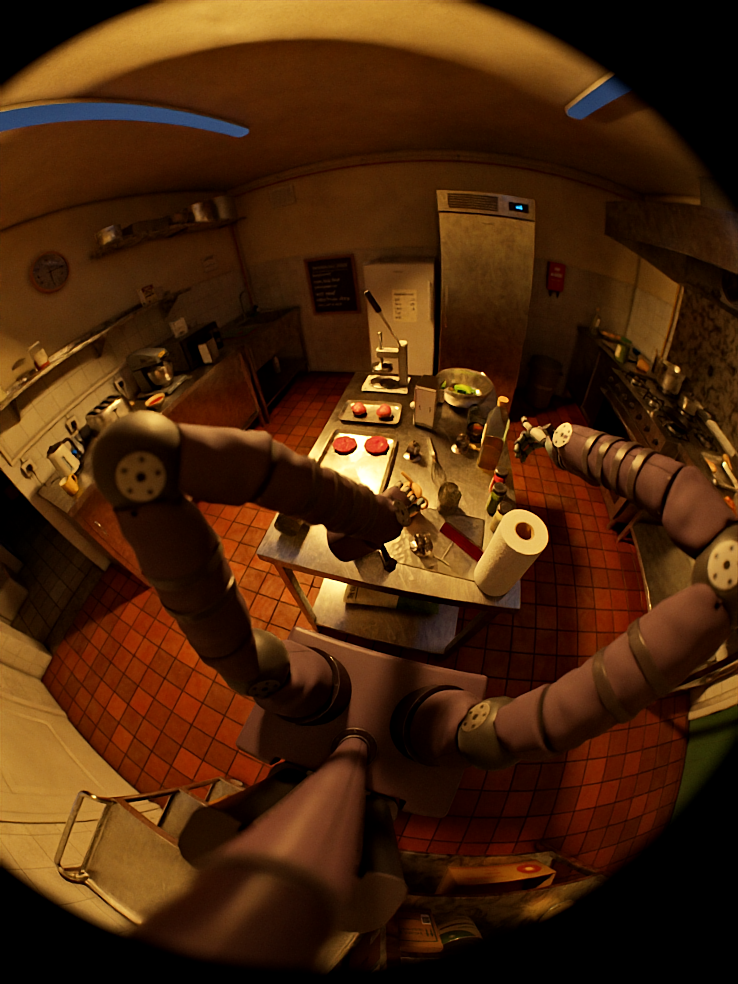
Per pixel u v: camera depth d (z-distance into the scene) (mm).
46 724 851
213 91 466
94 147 529
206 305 2589
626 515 1267
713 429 718
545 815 451
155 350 1794
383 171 1752
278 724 450
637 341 1556
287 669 391
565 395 2541
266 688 362
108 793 645
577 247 1490
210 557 280
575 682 181
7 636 1095
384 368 1354
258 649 378
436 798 289
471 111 644
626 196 788
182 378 2004
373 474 1027
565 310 1987
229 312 2933
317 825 64
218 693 1286
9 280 882
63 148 400
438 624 1223
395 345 2488
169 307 2074
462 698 344
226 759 1009
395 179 1781
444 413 1219
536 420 2406
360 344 3262
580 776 524
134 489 215
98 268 1446
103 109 284
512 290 1606
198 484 251
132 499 216
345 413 1325
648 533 1136
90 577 1949
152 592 1806
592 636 1043
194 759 1001
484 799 656
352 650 545
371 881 86
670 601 120
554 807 463
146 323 2011
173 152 958
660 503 173
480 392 1238
